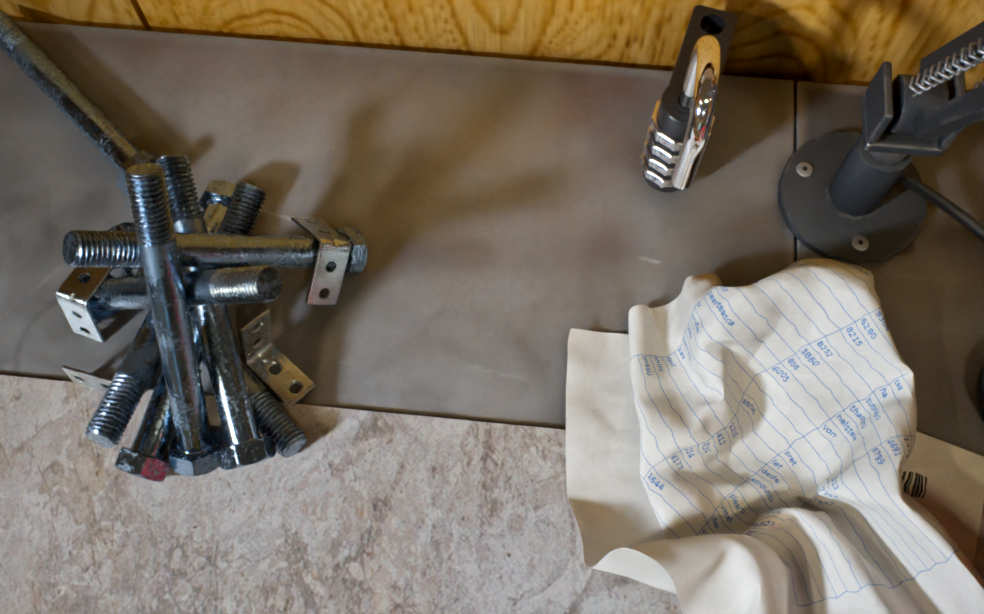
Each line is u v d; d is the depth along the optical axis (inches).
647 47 20.17
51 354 18.48
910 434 16.16
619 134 19.88
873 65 19.96
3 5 21.06
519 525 17.13
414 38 20.68
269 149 19.89
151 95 20.37
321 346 18.45
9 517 17.31
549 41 20.31
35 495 17.44
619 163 19.66
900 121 15.95
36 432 17.83
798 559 16.64
